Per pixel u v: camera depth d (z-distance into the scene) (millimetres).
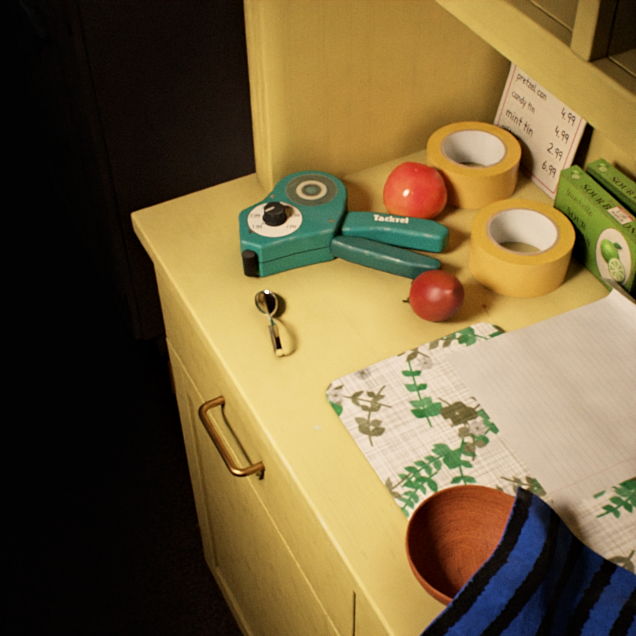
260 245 1147
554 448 997
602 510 946
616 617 861
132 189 1974
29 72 2330
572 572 884
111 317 2408
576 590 878
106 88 1806
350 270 1188
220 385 1204
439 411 1033
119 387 2252
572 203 1169
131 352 2327
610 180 1156
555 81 682
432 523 905
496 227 1193
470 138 1308
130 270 2109
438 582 878
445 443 1004
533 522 870
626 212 1115
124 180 1951
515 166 1252
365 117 1269
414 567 844
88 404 2218
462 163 1334
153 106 1877
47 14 1863
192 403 1443
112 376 2275
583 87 657
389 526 940
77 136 2056
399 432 1014
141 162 1944
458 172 1238
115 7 1715
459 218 1254
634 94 620
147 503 2033
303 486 972
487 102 1357
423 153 1350
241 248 1161
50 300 2451
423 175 1208
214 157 2021
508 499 896
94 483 2069
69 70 1889
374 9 1170
